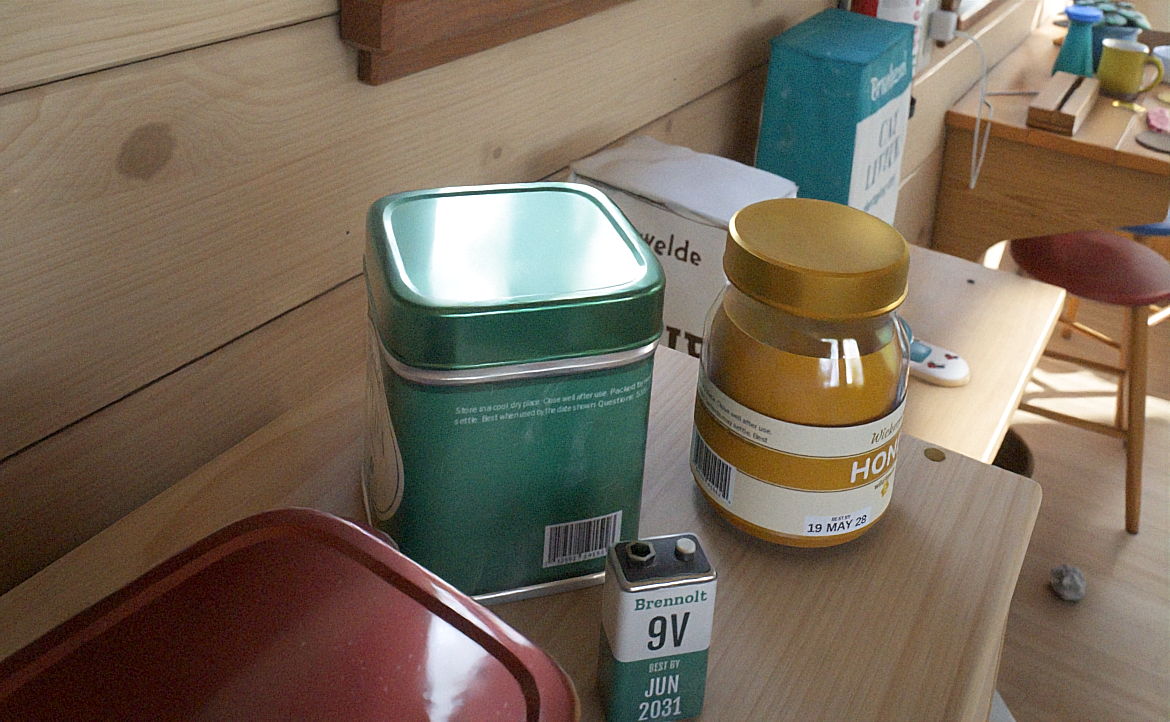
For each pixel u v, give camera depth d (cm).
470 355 31.8
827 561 37.0
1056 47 246.5
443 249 35.1
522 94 80.2
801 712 31.2
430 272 33.6
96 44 49.8
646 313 33.5
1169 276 209.4
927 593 36.0
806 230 38.1
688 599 29.6
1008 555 38.0
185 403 58.1
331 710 18.6
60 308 50.7
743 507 36.9
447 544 33.2
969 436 92.1
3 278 48.0
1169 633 184.3
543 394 32.9
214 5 55.0
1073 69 219.0
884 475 37.2
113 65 51.1
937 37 172.3
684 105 104.9
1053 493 217.3
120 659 19.2
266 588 21.0
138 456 56.0
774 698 31.6
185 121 54.8
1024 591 191.1
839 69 103.1
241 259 59.7
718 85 109.9
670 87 100.8
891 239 37.8
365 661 19.6
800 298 35.3
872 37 109.9
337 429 41.8
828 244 37.2
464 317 31.4
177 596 20.7
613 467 34.4
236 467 39.4
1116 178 187.5
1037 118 191.2
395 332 31.9
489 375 32.1
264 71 58.7
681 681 30.2
